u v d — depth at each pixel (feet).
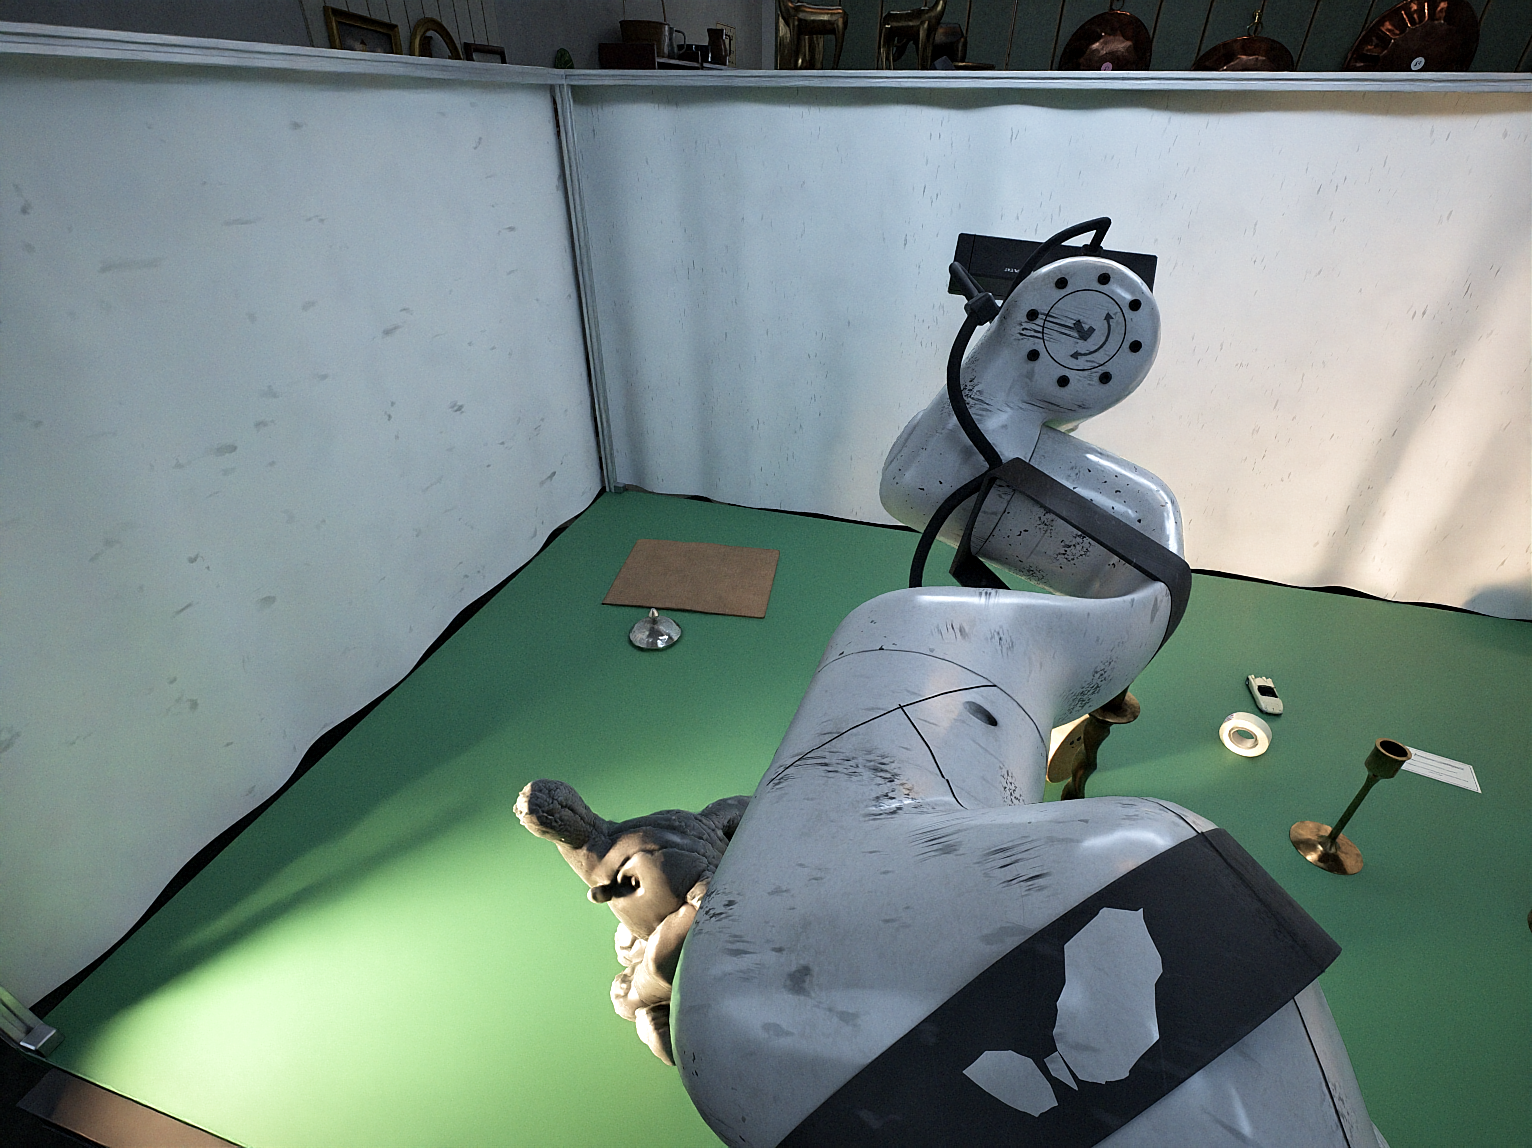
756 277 4.156
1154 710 3.332
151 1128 1.943
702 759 3.049
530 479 4.264
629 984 2.161
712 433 4.781
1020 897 0.416
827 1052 0.448
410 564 3.431
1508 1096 2.038
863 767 0.624
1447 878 2.618
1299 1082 0.363
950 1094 0.390
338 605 3.046
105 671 2.238
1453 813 2.862
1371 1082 2.063
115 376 2.124
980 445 1.063
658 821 1.931
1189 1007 0.358
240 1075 2.042
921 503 1.149
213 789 2.645
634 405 4.856
